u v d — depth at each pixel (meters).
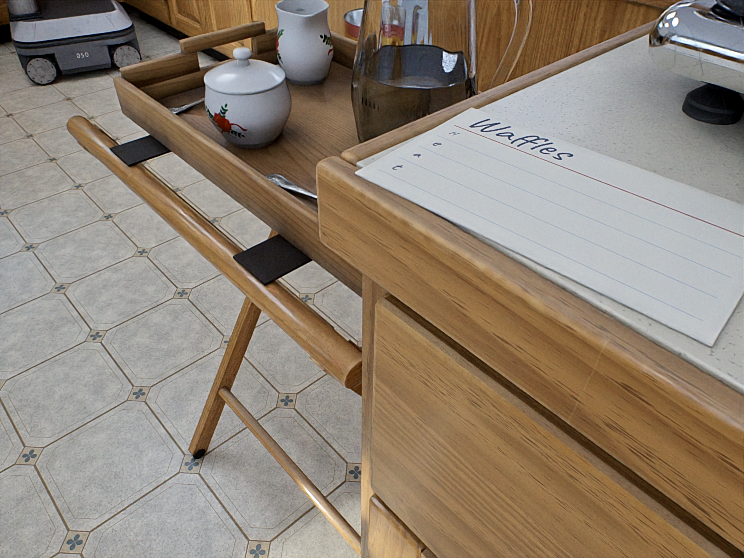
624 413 0.158
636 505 0.178
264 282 0.489
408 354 0.240
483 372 0.213
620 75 0.289
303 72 0.753
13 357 1.333
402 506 0.316
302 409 1.235
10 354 1.339
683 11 0.227
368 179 0.210
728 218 0.194
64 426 1.195
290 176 0.601
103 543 1.015
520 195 0.203
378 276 0.221
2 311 1.445
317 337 0.448
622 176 0.213
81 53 2.455
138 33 2.986
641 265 0.174
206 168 0.599
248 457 1.147
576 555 0.213
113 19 2.464
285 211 0.509
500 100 0.265
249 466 1.132
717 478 0.144
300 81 0.765
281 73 0.618
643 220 0.192
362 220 0.213
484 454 0.230
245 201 0.563
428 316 0.208
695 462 0.147
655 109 0.260
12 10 2.345
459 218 0.191
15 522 1.041
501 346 0.185
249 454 1.152
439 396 0.236
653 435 0.153
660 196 0.203
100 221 1.739
